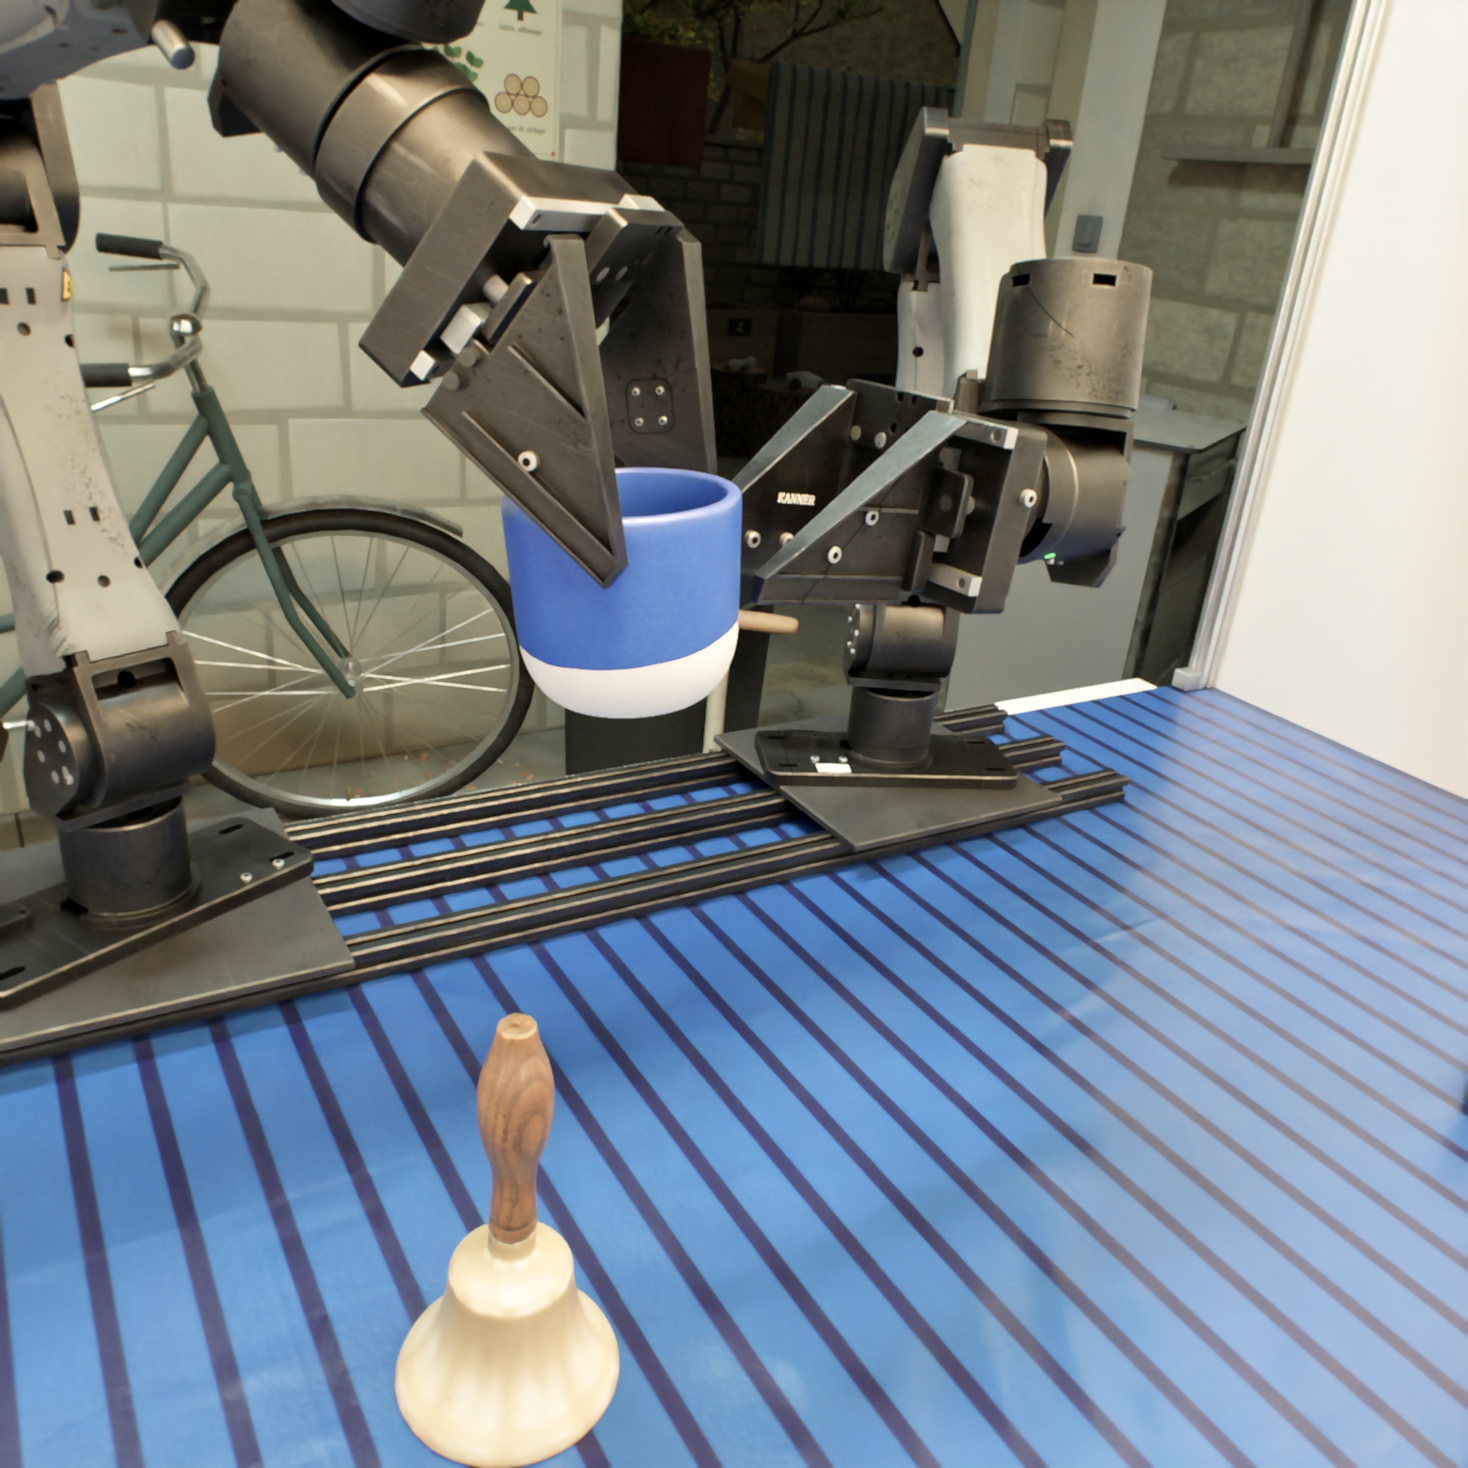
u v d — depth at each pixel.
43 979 0.608
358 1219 0.533
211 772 2.337
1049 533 0.526
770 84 6.239
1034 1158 0.603
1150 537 2.286
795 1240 0.543
